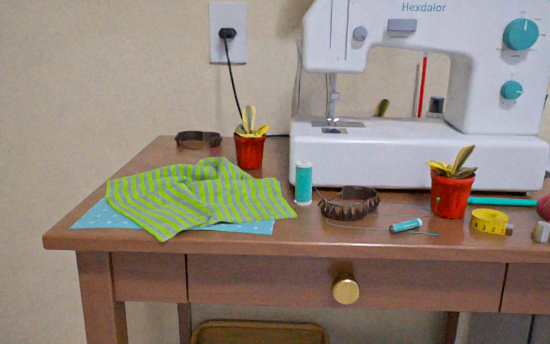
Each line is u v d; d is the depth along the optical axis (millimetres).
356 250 534
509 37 631
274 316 1161
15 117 1034
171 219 565
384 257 535
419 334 1162
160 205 617
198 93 1004
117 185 678
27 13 967
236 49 968
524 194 687
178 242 539
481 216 575
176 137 930
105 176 1067
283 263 579
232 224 575
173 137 995
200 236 544
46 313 1181
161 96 1009
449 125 750
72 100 1018
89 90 1010
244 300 596
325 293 589
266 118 1015
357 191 659
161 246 541
